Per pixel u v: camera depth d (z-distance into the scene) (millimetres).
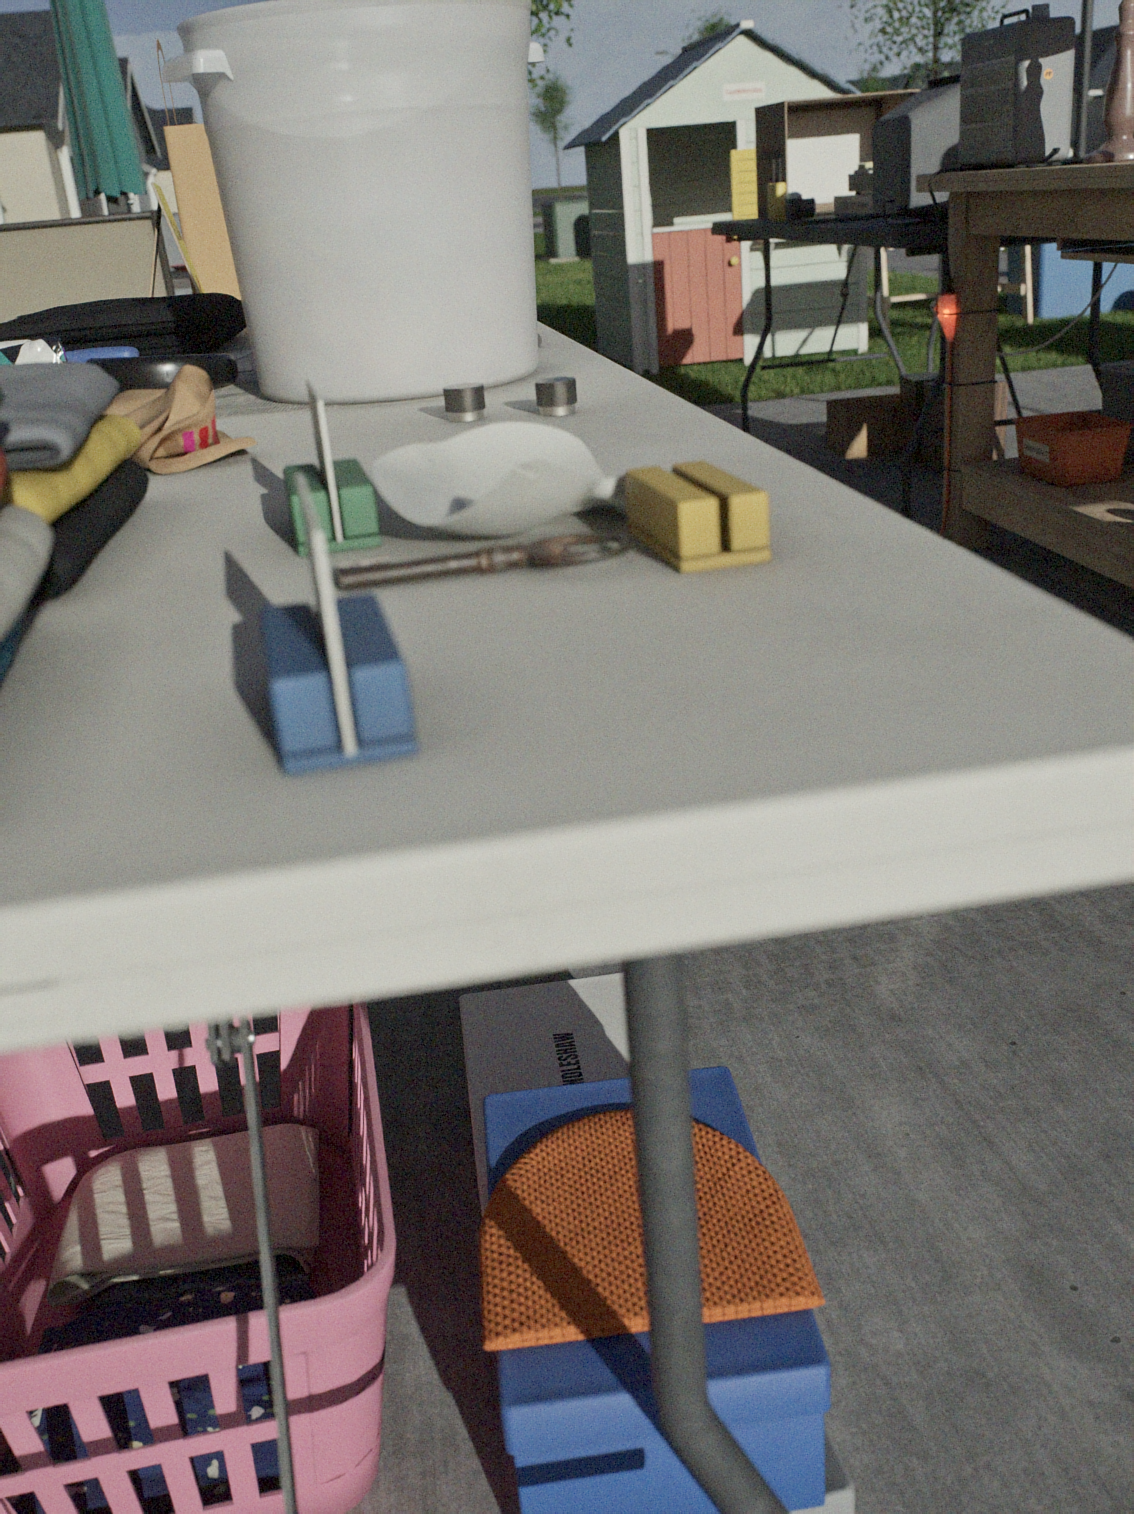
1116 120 2607
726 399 5969
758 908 404
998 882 414
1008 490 3121
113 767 459
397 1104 1527
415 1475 1082
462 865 384
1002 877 414
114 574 712
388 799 416
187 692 526
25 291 4004
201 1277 1254
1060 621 520
